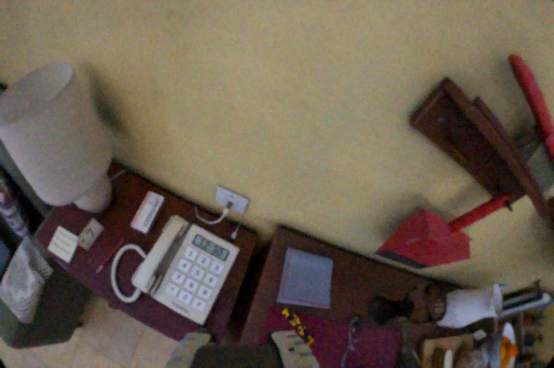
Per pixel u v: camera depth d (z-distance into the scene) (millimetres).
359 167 299
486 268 421
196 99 287
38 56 266
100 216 434
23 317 240
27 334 239
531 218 226
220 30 198
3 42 220
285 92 243
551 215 163
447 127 187
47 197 239
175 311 388
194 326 383
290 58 208
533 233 248
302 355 86
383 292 465
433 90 177
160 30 207
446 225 278
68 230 372
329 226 454
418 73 172
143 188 527
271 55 211
